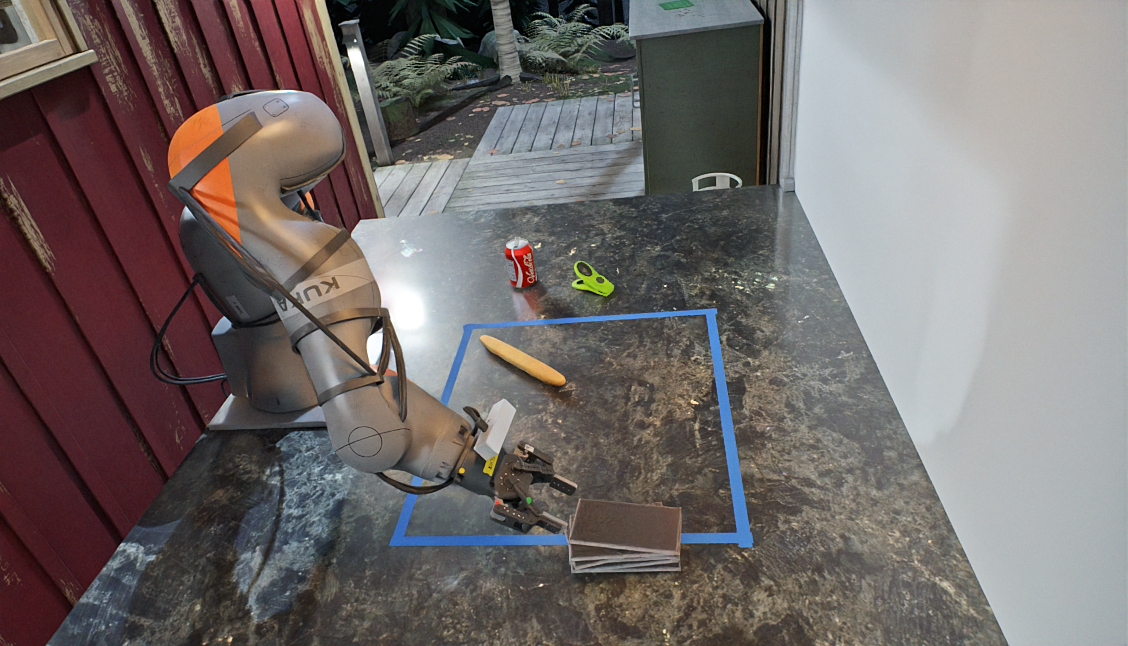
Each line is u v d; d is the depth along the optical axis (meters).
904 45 1.061
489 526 1.103
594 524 1.006
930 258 1.007
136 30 2.054
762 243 1.730
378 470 0.924
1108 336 0.615
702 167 3.092
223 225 0.877
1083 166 0.637
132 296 1.980
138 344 1.992
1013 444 0.796
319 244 0.907
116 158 1.950
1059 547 0.713
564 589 0.988
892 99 1.127
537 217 2.051
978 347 0.870
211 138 0.858
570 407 1.316
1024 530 0.782
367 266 0.960
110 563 1.155
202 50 2.357
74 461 1.744
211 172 0.858
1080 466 0.668
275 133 0.881
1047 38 0.683
